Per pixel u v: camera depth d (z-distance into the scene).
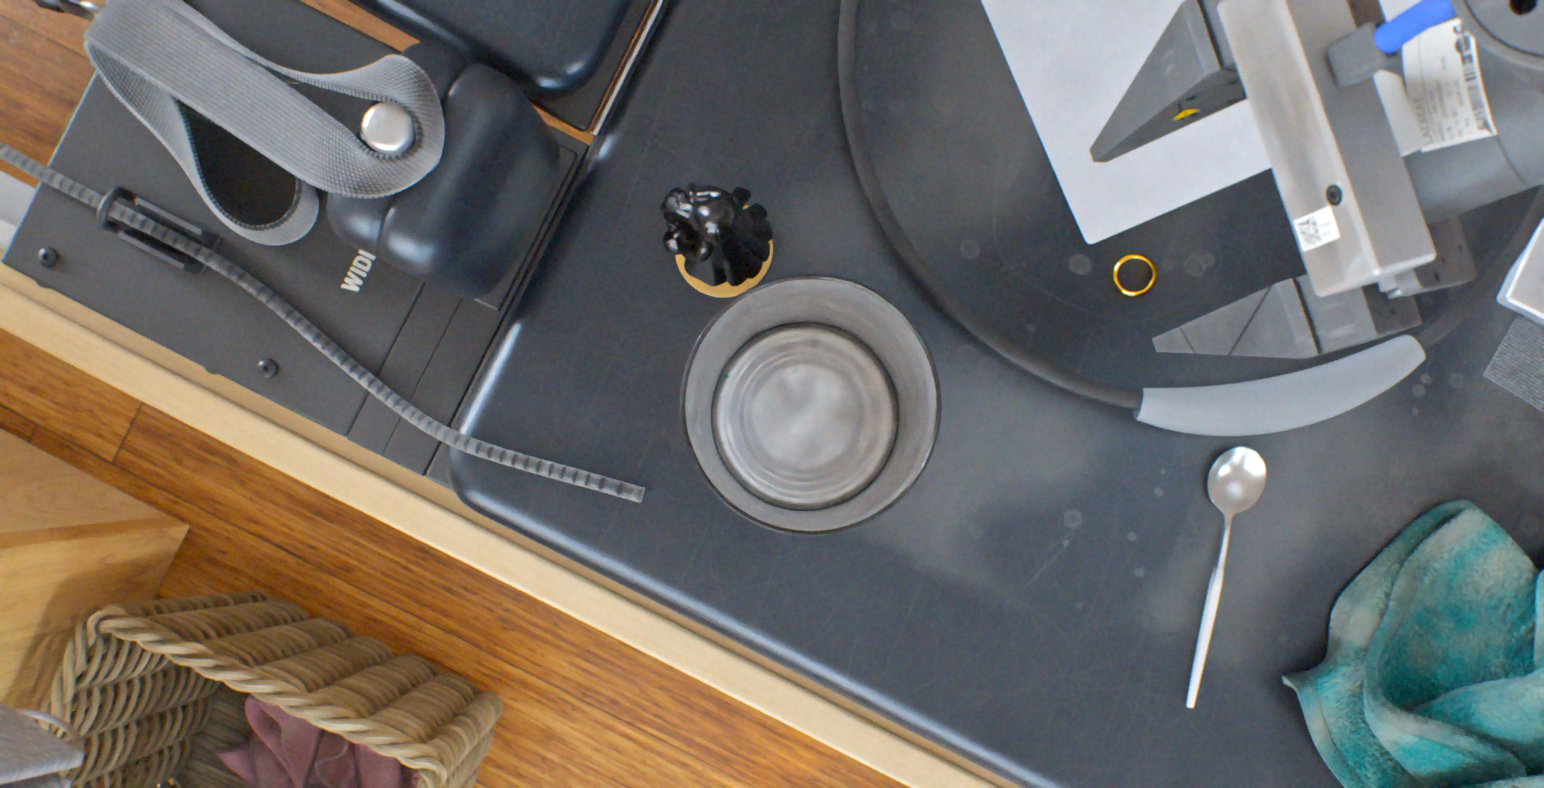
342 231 0.676
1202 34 0.482
